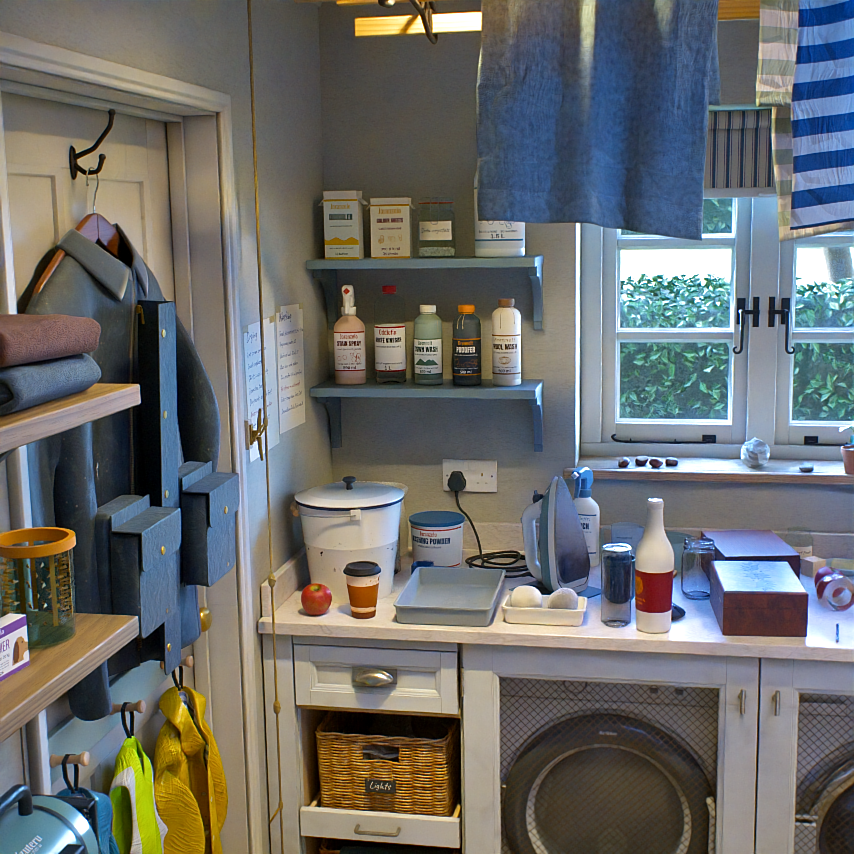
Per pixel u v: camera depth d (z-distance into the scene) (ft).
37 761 5.795
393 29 7.262
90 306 6.572
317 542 9.347
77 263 6.536
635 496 10.581
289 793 9.302
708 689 8.918
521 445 10.698
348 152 10.563
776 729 8.510
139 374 7.106
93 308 6.617
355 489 9.557
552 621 8.791
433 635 8.787
